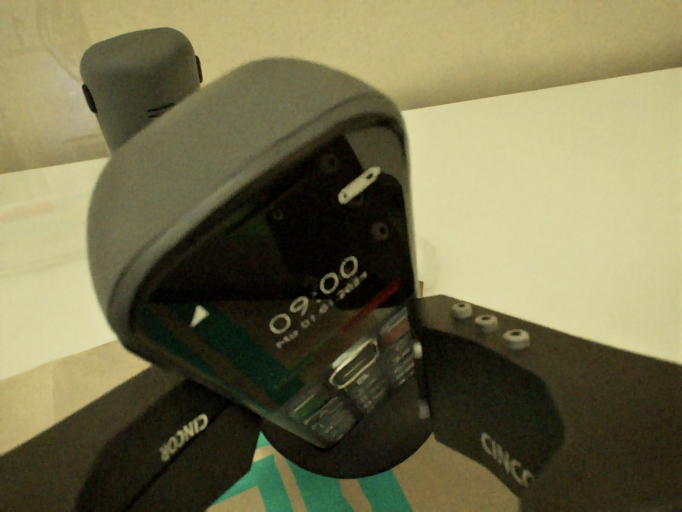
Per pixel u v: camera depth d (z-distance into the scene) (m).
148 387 0.092
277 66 0.064
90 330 0.289
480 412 0.093
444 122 0.439
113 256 0.057
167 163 0.059
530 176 0.383
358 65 0.437
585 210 0.354
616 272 0.313
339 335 0.106
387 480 0.227
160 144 0.061
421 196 0.368
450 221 0.349
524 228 0.342
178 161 0.059
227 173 0.057
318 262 0.078
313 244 0.074
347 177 0.068
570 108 0.451
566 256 0.323
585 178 0.380
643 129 0.425
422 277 0.294
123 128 0.221
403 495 0.222
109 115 0.216
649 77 0.489
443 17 0.428
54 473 0.067
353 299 0.097
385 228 0.086
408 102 0.475
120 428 0.077
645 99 0.460
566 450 0.056
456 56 0.455
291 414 0.118
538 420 0.075
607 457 0.053
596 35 0.479
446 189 0.373
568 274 0.312
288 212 0.064
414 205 0.361
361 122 0.062
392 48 0.435
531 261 0.321
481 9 0.432
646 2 0.469
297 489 0.225
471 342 0.091
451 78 0.469
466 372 0.094
